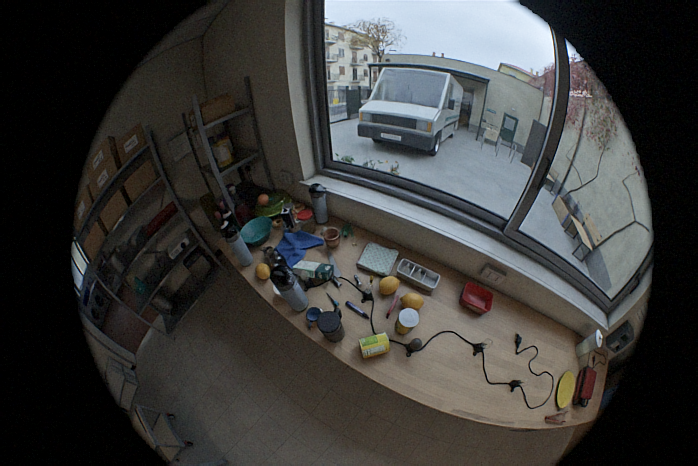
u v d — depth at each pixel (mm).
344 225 1052
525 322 626
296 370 1259
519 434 542
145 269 1024
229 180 1832
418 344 546
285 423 913
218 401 896
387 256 895
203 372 1056
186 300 1462
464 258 791
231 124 1080
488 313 693
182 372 958
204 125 644
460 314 707
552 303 561
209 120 651
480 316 689
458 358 578
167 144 857
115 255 465
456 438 766
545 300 588
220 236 2029
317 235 1038
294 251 923
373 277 851
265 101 754
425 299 767
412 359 597
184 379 912
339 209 1083
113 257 434
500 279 692
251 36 370
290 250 944
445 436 806
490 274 713
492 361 541
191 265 1446
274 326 1517
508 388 436
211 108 609
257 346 1365
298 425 918
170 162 999
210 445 468
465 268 824
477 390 471
